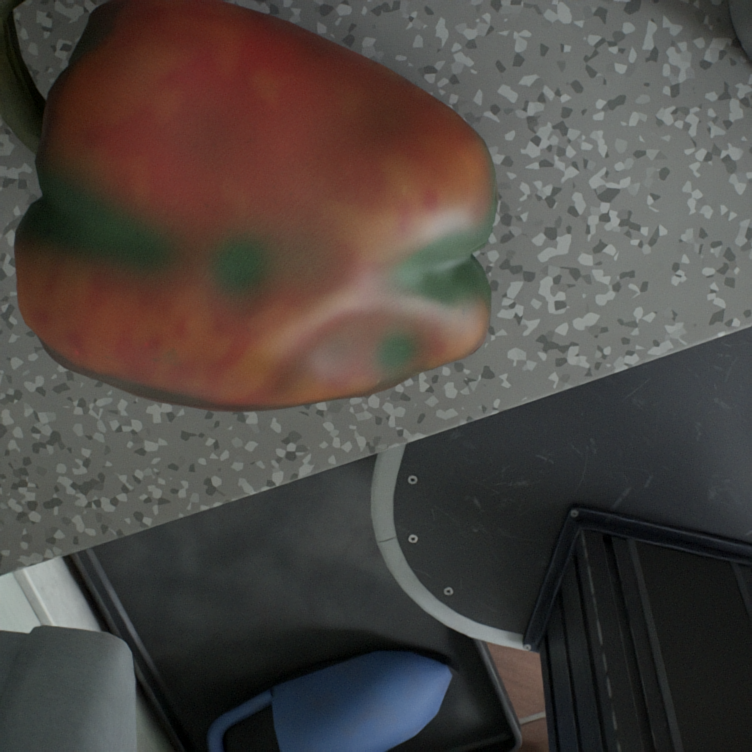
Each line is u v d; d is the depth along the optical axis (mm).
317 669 1399
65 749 89
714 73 284
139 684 1443
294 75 229
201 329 230
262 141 225
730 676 900
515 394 313
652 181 293
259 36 231
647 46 283
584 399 1028
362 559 1366
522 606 1096
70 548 333
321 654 1409
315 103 229
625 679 870
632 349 308
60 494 327
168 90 221
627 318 305
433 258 242
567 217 297
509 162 293
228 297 230
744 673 907
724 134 289
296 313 232
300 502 1345
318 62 233
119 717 97
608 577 988
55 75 290
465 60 285
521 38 283
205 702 1439
